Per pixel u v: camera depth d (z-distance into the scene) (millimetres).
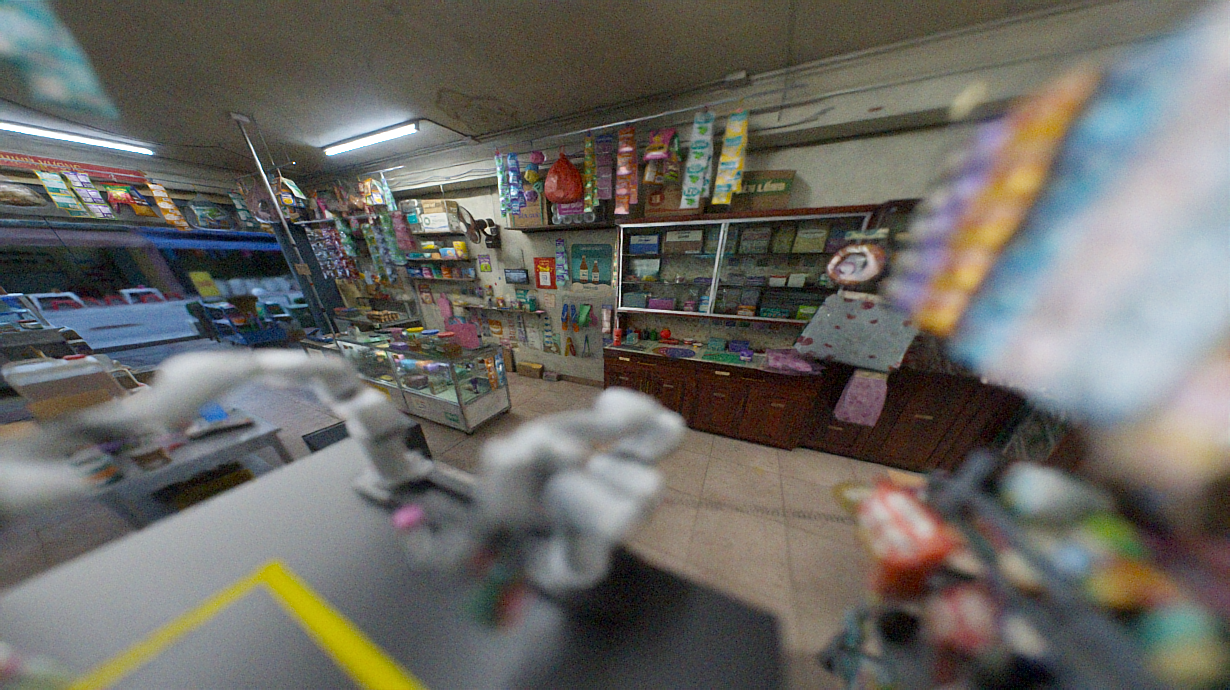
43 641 574
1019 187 456
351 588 666
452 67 1471
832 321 1700
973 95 634
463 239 3316
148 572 701
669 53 1373
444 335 2044
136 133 2238
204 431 1387
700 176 1750
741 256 2216
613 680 520
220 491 1606
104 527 1614
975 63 1305
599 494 562
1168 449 250
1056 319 354
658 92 1696
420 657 550
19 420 2686
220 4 1105
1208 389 236
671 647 564
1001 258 467
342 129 2175
